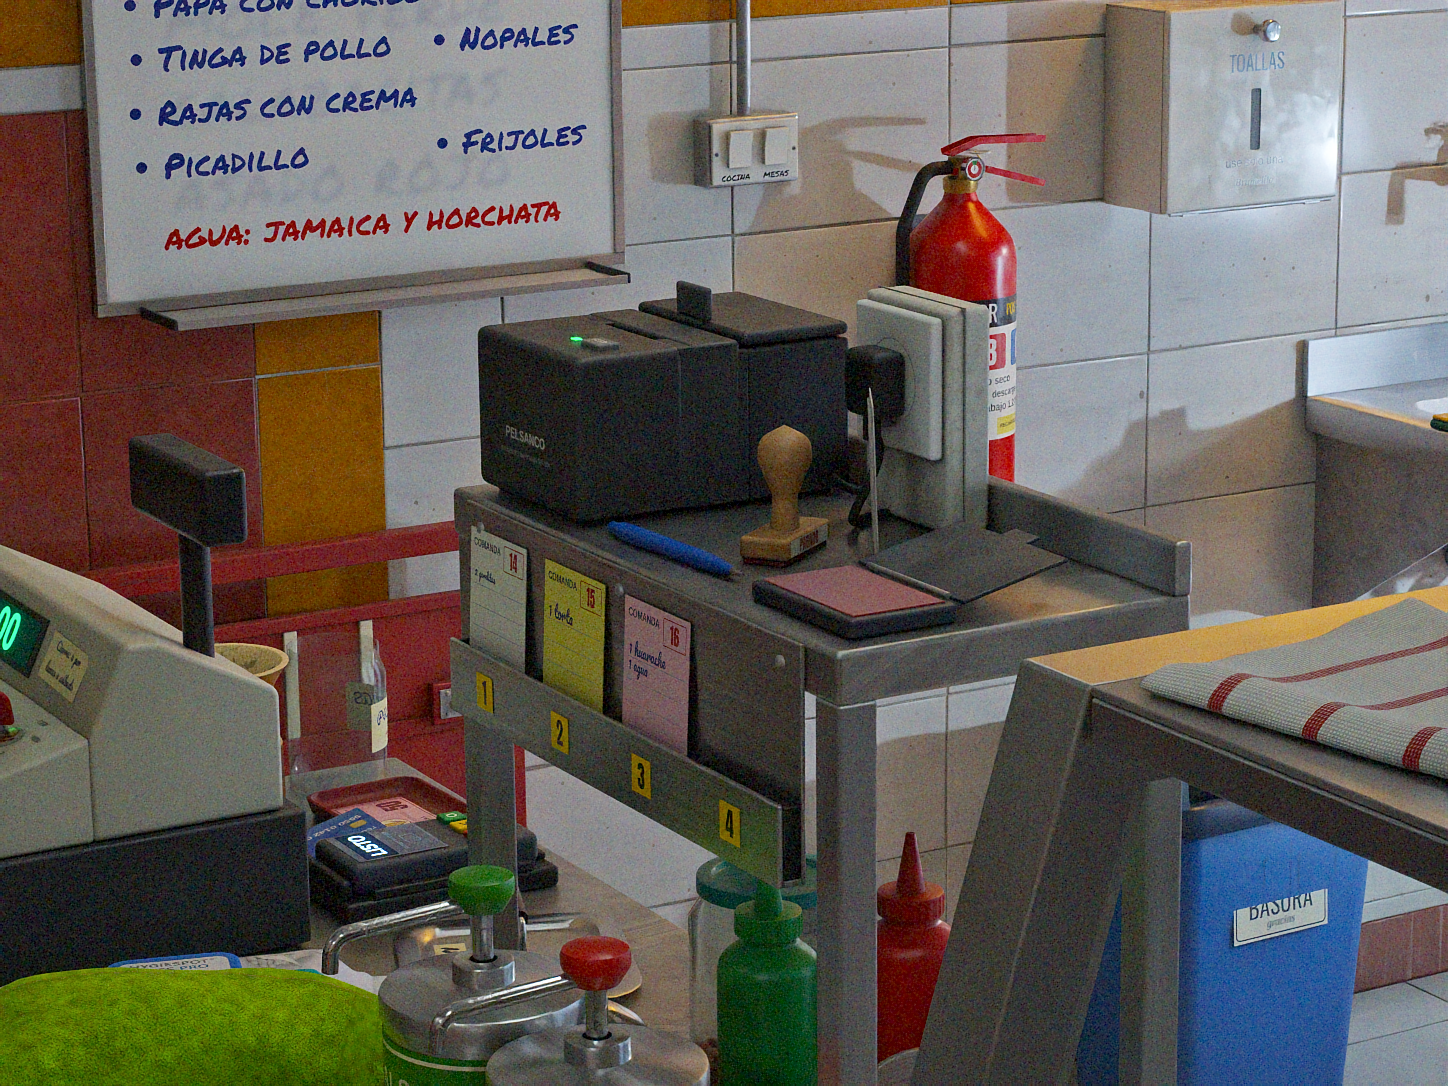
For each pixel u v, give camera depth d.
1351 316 4.712
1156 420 4.585
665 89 4.130
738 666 1.936
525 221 4.063
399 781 2.863
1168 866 1.994
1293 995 4.469
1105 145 4.450
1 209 3.761
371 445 4.033
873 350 2.089
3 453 3.816
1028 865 1.313
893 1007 2.124
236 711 2.471
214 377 3.921
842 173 4.273
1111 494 4.572
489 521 2.187
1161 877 1.993
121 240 3.825
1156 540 1.965
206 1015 2.194
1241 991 4.418
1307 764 1.206
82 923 2.435
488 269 4.047
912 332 2.080
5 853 2.406
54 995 2.223
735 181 4.154
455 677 2.224
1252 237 4.604
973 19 4.323
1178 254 4.550
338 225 3.948
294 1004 2.210
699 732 1.985
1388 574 4.629
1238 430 4.656
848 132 4.266
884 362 2.079
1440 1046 4.764
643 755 2.015
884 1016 2.128
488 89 4.007
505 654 2.180
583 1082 1.876
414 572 4.092
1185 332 4.580
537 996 1.875
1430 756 1.185
